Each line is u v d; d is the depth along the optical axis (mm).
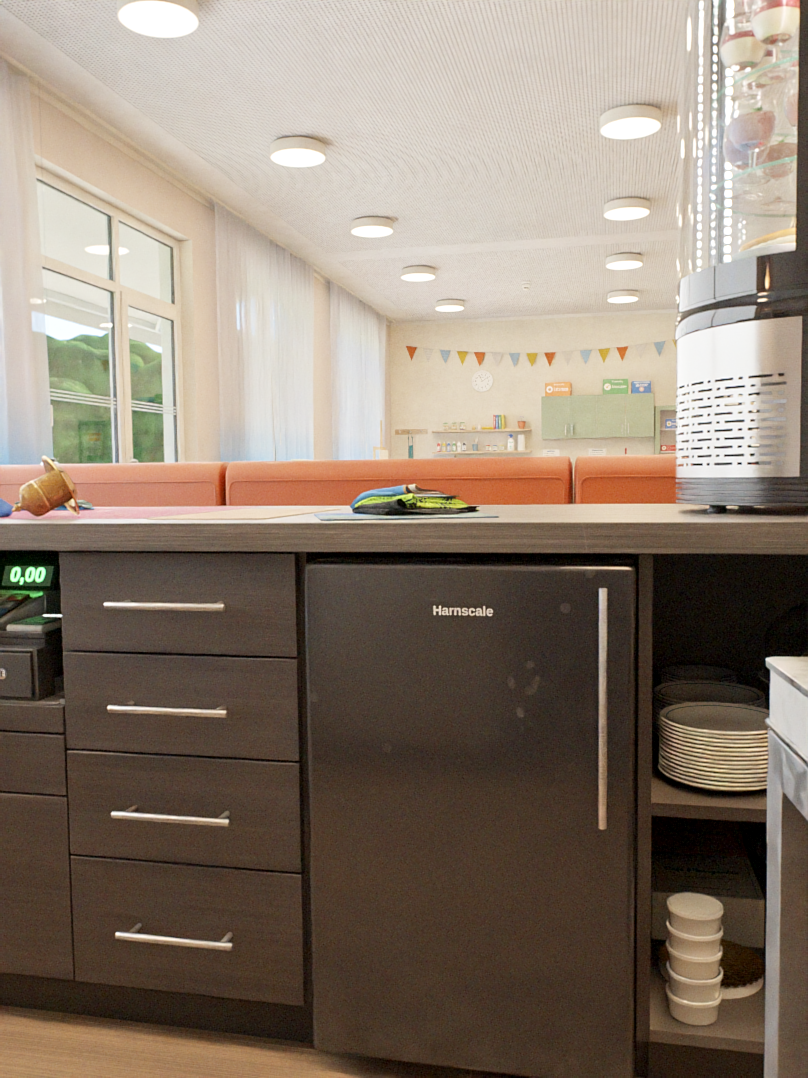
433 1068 1543
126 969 1603
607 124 6241
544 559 1451
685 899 1501
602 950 1409
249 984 1556
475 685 1422
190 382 8006
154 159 7063
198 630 1531
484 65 5549
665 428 13854
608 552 1361
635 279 11754
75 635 1579
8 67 5495
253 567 1503
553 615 1390
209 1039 1631
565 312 14100
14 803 1627
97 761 1587
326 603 1464
